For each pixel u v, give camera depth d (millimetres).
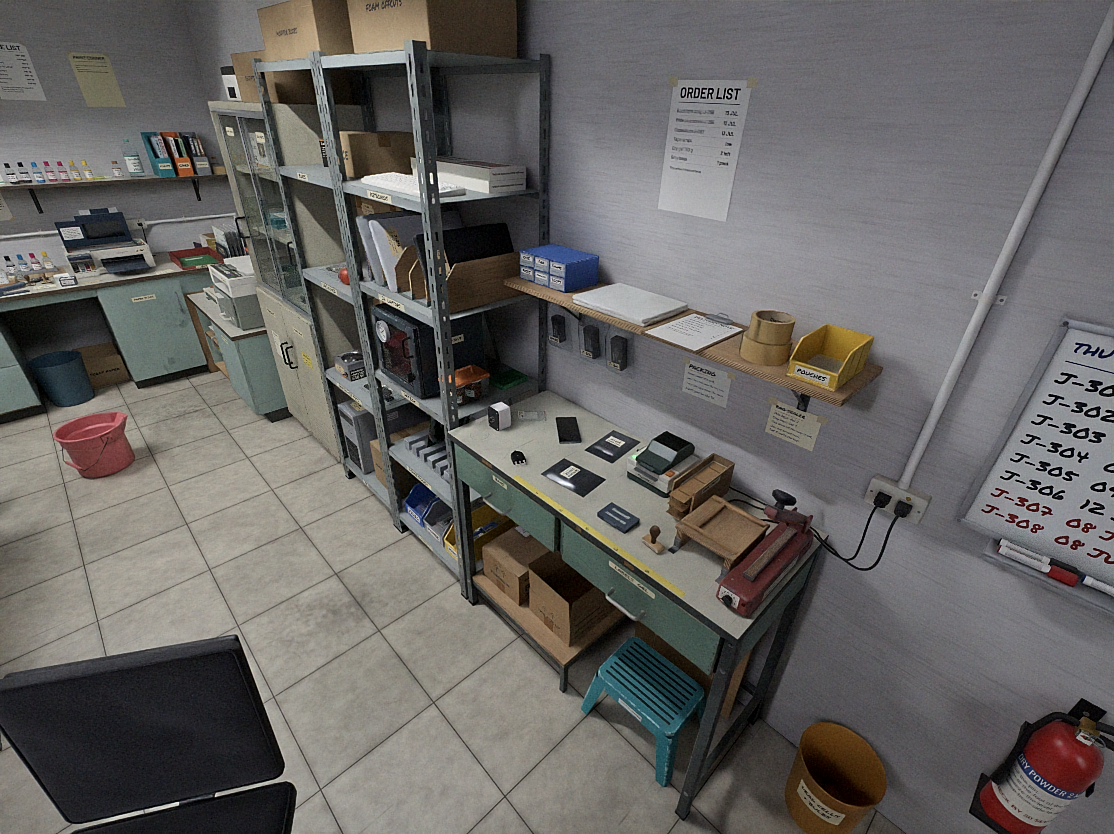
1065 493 993
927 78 944
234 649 1031
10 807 1549
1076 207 865
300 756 1687
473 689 1893
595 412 1912
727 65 1182
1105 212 843
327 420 2813
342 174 1785
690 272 1430
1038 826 1148
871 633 1404
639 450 1580
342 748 1711
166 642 2027
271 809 1164
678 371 1574
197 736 1094
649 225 1474
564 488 1529
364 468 2737
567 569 2065
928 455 1154
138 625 2089
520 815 1561
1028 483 1030
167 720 1056
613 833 1528
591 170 1555
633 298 1468
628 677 1717
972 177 945
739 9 1126
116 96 3534
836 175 1100
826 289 1191
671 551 1319
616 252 1592
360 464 2738
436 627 2113
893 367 1145
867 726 1515
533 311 1973
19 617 2108
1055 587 995
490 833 1521
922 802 1467
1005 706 1217
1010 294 962
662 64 1290
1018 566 1028
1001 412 1032
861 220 1094
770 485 1476
